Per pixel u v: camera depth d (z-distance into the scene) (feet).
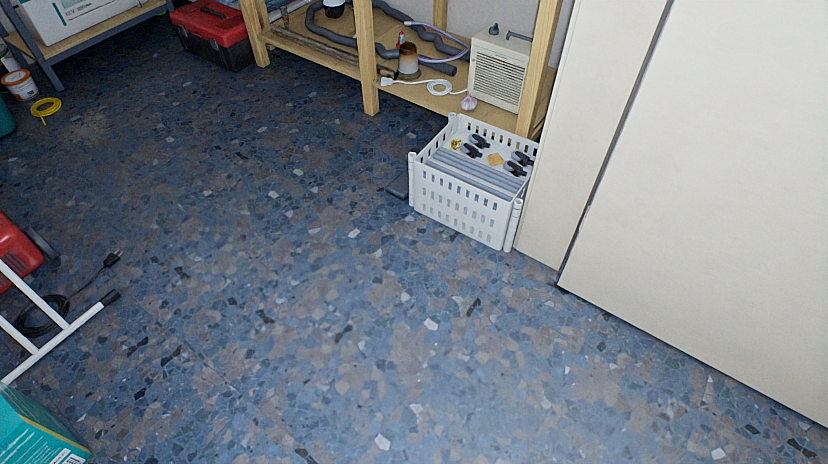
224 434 3.447
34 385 3.674
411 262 4.461
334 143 5.590
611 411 3.540
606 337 3.942
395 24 6.482
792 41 2.055
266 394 3.645
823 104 2.135
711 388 3.640
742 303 3.154
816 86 2.107
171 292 4.254
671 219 3.075
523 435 3.436
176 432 3.453
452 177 4.217
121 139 5.687
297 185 5.137
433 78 5.598
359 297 4.215
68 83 6.530
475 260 4.471
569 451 3.359
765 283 2.946
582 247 3.749
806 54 2.052
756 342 3.293
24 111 6.112
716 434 3.411
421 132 5.712
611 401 3.590
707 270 3.159
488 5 5.842
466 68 5.739
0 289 4.030
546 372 3.749
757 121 2.368
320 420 3.517
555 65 5.834
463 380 3.714
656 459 3.310
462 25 6.262
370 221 4.795
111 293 4.150
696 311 3.454
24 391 3.641
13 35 6.449
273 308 4.145
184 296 4.226
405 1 6.556
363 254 4.525
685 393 3.619
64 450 3.082
